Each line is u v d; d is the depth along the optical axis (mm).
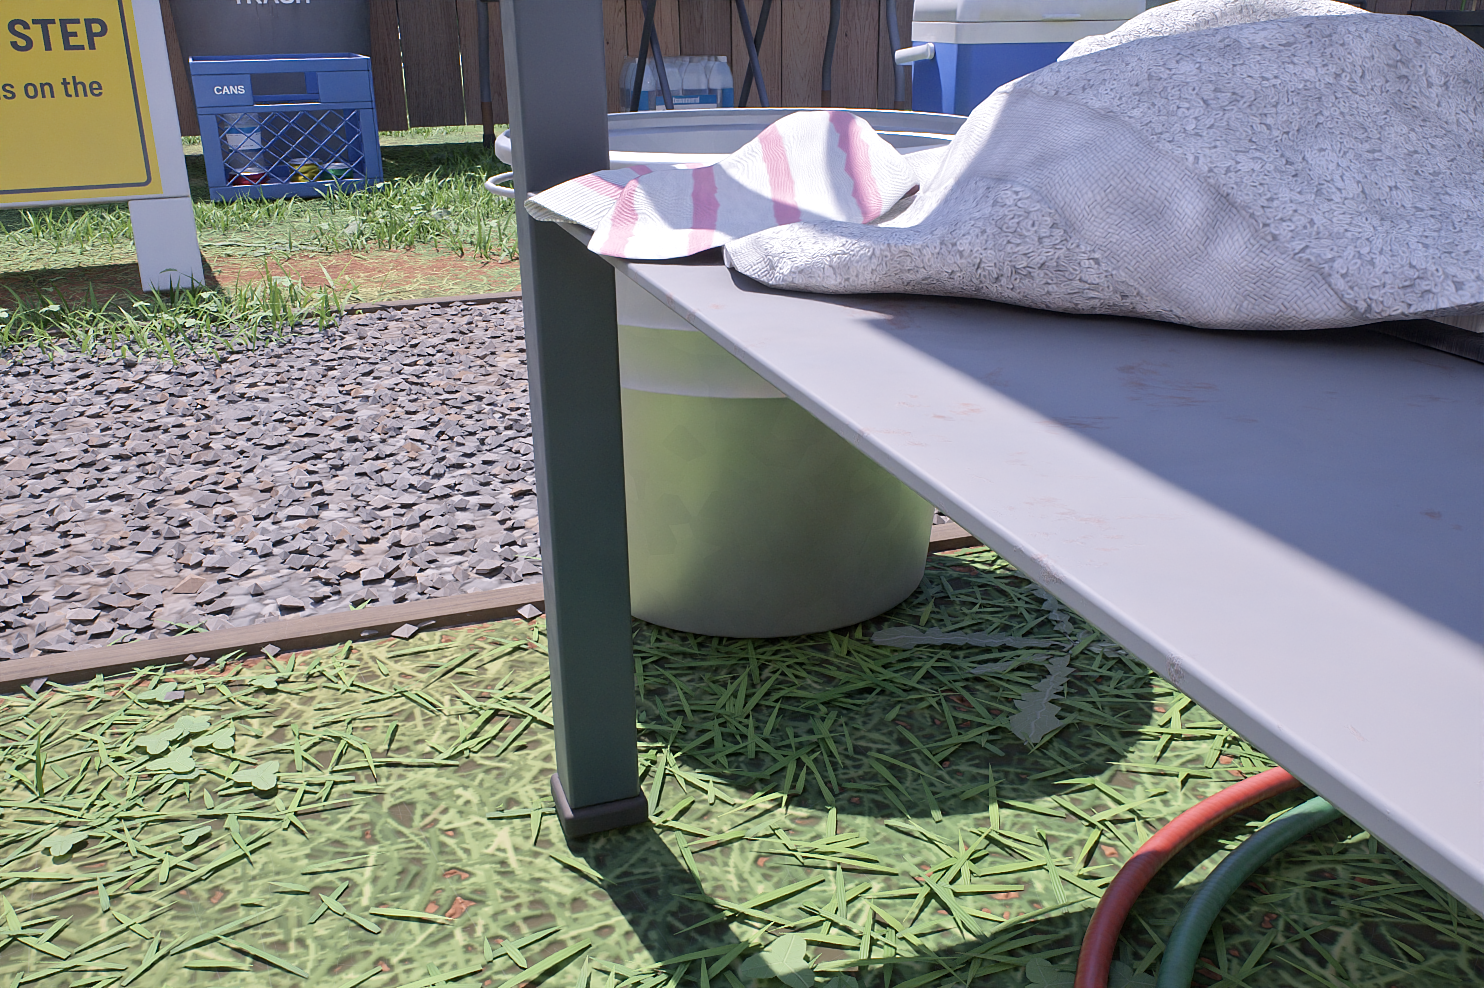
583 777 527
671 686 661
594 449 481
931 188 320
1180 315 241
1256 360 227
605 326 466
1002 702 642
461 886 512
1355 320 226
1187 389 210
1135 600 137
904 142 788
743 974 457
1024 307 267
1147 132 243
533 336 467
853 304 272
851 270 268
